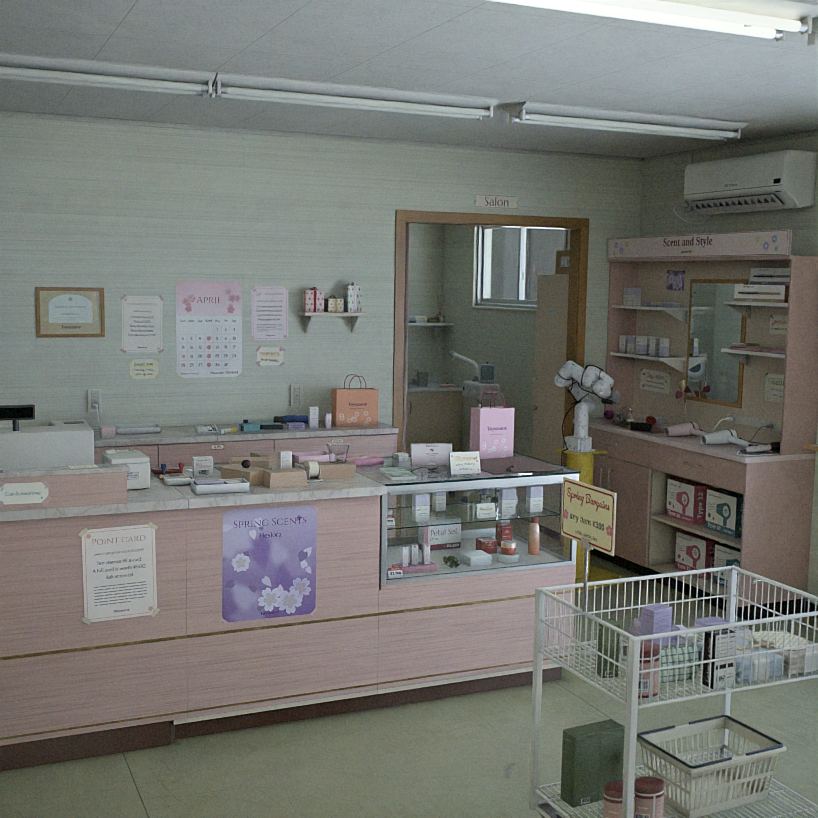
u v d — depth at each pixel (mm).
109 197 5532
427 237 9431
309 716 4177
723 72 4048
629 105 4829
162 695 3879
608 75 4144
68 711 3749
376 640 4202
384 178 6127
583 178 6655
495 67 4026
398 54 3824
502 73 4139
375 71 4142
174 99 4874
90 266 5532
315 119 5411
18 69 3949
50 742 3748
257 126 5695
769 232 5451
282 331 5982
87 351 5573
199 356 5810
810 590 5618
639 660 2787
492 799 3552
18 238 5378
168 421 5783
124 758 3809
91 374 5594
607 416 6760
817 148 5480
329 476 4224
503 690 4503
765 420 5840
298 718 4159
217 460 5487
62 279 5484
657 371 6722
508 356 8503
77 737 3784
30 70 3965
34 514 3591
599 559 6672
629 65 3948
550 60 3883
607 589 6019
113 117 5459
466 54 3805
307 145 5923
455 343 9363
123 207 5565
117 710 3819
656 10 2872
